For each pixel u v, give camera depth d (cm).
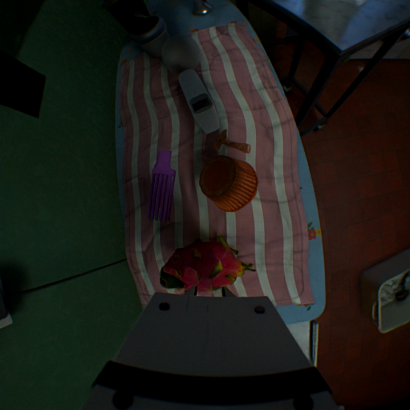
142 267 30.1
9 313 14.2
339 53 22.3
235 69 27.4
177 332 6.3
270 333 6.2
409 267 62.2
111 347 32.7
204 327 6.7
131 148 31.6
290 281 24.1
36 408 11.8
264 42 82.5
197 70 29.2
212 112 23.8
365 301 79.9
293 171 24.7
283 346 5.2
